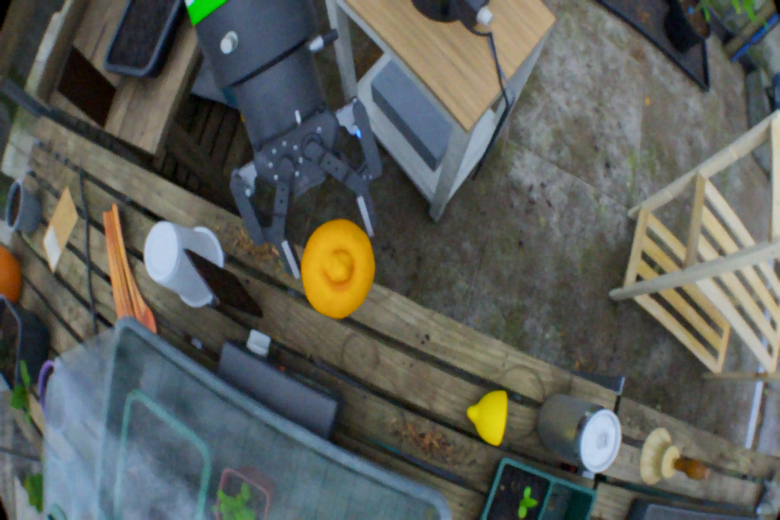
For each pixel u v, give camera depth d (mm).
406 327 581
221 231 597
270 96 298
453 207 1416
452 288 1385
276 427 462
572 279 1387
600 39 1505
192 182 1125
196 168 823
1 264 500
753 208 1426
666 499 542
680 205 1422
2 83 453
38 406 557
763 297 884
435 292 1384
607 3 1483
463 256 1397
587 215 1414
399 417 567
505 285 1385
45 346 555
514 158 1436
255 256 592
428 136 1181
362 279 373
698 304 1272
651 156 1445
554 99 1466
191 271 590
